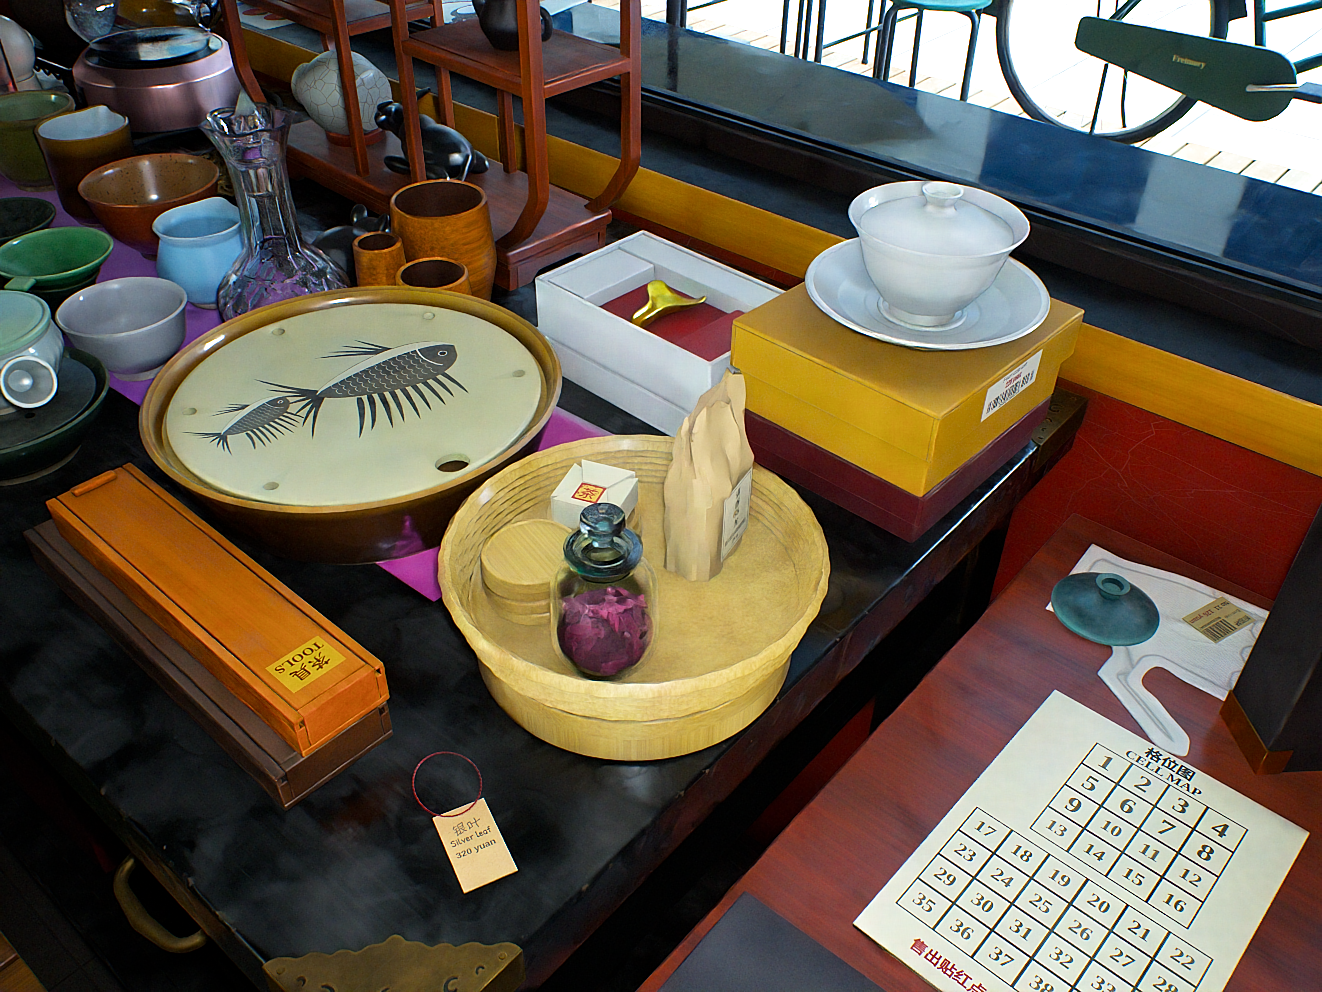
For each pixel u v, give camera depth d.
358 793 0.516
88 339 0.735
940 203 0.610
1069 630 0.724
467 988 0.443
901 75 3.942
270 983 0.453
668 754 0.530
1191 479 0.769
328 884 0.479
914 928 0.557
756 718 0.554
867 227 0.624
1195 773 0.633
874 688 0.768
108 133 0.925
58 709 0.552
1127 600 0.726
